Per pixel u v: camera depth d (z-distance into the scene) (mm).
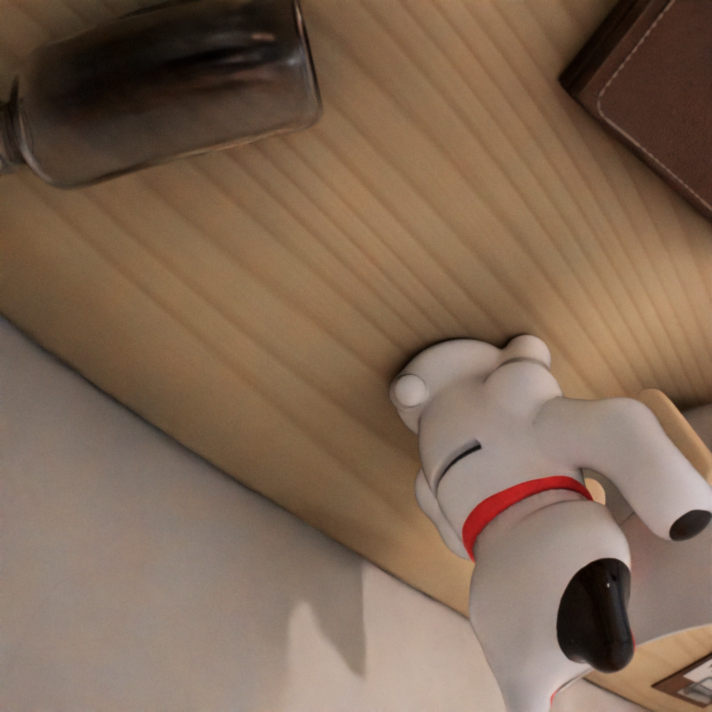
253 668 229
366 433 274
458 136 198
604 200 219
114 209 197
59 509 198
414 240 220
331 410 263
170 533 237
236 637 232
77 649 172
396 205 210
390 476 294
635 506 176
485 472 205
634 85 174
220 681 212
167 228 204
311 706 241
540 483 200
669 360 274
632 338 262
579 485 205
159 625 205
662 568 198
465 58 182
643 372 276
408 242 220
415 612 356
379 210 211
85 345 227
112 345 229
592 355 265
